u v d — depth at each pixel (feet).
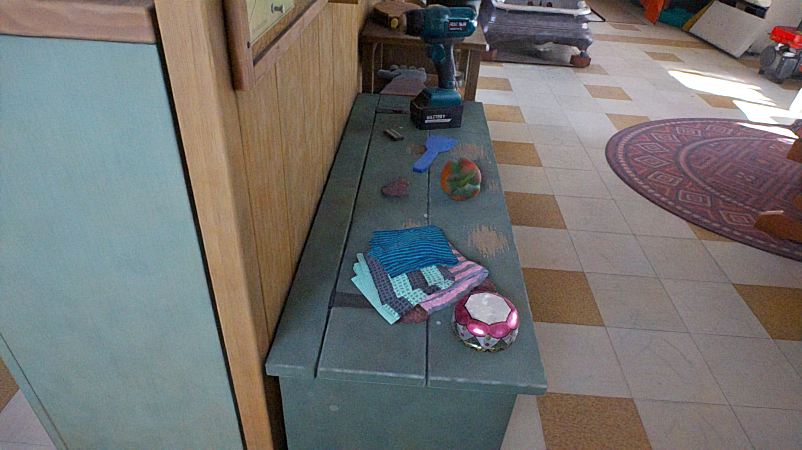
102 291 1.837
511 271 2.606
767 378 4.009
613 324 4.421
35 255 1.753
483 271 2.426
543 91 9.401
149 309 1.878
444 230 2.876
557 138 7.660
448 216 2.999
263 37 1.621
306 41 2.411
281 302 2.298
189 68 1.322
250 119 1.656
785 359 4.189
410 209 3.038
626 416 3.646
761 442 3.524
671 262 5.224
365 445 2.439
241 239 1.659
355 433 2.385
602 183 6.558
